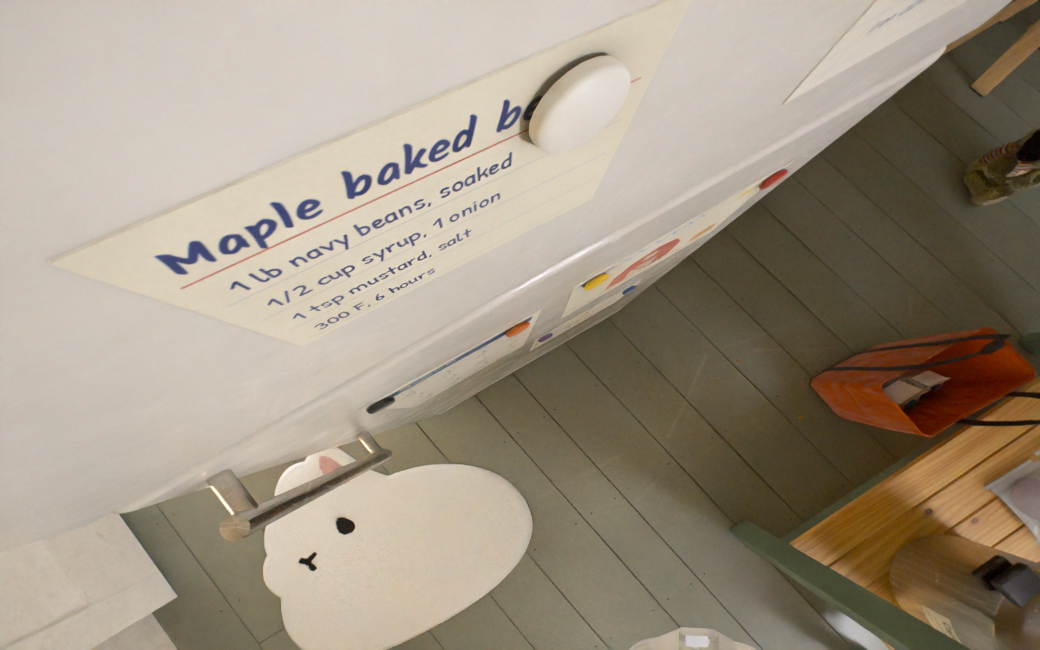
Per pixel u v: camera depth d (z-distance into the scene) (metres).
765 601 1.364
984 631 0.899
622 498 1.415
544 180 0.149
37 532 0.212
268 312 0.129
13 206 0.061
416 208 0.120
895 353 1.292
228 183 0.078
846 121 0.384
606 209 0.228
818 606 1.362
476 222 0.151
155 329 0.107
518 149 0.120
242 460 0.324
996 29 1.725
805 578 1.030
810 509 1.412
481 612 1.354
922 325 1.519
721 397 1.472
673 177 0.241
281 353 0.168
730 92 0.169
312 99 0.071
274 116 0.070
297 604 1.334
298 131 0.076
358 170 0.092
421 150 0.098
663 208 0.315
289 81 0.066
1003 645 0.873
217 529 1.392
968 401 1.181
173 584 1.363
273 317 0.134
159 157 0.066
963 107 1.665
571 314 0.665
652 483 1.423
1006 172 1.451
